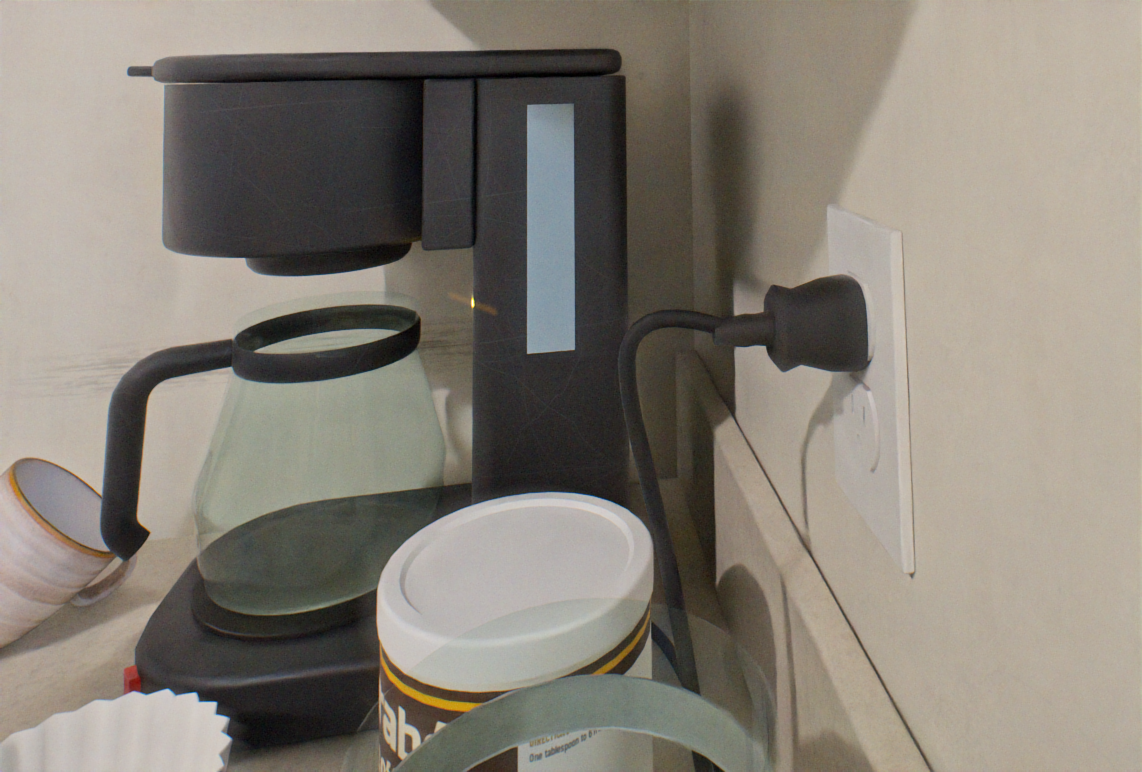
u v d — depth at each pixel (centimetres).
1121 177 18.7
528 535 35.3
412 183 47.2
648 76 74.3
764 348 49.5
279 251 43.8
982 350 24.7
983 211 24.6
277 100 44.3
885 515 30.5
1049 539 21.4
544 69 46.8
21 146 64.1
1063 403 20.8
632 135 73.5
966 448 25.6
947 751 26.9
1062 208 20.8
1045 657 21.6
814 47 40.2
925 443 28.4
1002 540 23.6
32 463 53.5
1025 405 22.5
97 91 65.5
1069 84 20.6
